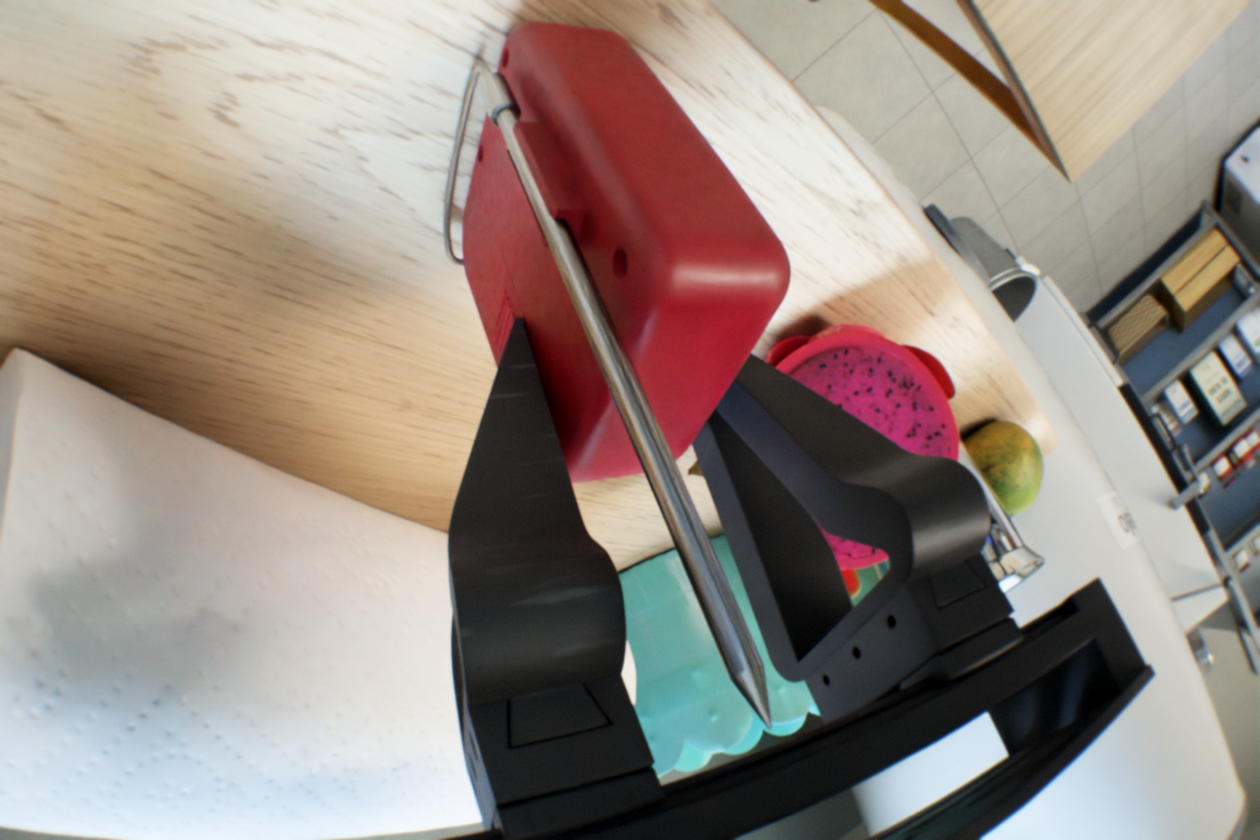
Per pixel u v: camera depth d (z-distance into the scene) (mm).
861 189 216
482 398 245
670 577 413
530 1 134
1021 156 1570
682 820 71
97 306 152
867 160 1095
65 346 156
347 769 170
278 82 128
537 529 93
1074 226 1936
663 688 381
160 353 175
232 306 173
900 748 81
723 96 171
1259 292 1857
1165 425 1531
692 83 165
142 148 124
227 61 118
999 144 1510
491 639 74
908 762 716
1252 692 1796
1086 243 2052
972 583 99
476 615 74
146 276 152
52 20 88
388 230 174
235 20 111
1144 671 91
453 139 158
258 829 152
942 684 90
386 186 162
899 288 271
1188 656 629
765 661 377
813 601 132
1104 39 371
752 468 139
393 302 195
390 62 135
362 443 243
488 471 101
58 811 98
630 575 423
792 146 192
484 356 228
